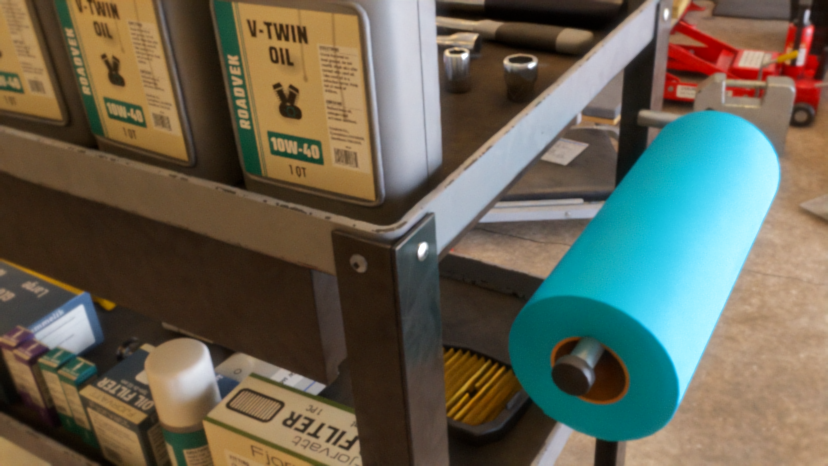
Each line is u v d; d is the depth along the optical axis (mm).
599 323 438
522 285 936
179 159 485
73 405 756
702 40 2721
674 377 429
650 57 737
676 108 2583
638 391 447
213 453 633
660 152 580
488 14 745
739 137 592
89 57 484
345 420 607
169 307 559
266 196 426
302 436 595
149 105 474
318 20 386
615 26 686
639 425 458
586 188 1941
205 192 443
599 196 1941
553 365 470
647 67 743
